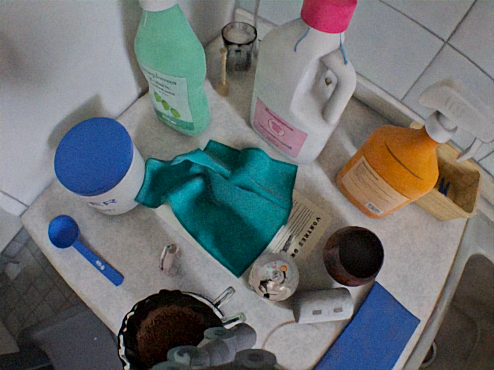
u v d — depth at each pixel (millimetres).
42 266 1153
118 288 369
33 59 275
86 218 406
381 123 525
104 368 805
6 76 254
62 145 339
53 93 334
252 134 489
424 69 412
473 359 533
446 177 484
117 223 408
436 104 241
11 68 255
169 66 327
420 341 361
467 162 429
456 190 469
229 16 572
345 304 343
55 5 255
